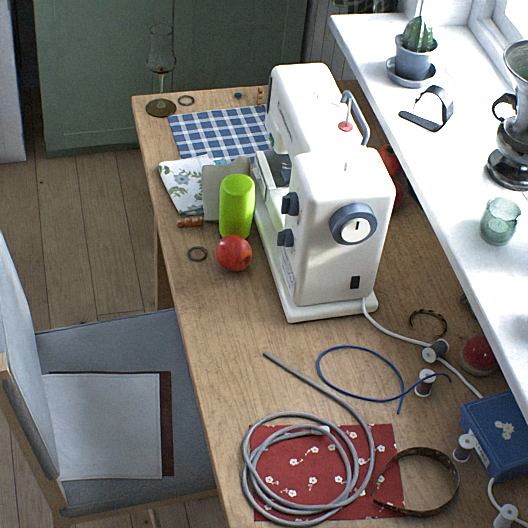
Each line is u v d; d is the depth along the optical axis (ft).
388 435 4.975
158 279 7.979
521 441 4.804
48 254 9.018
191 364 5.204
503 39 6.402
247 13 9.073
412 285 5.772
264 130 6.712
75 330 6.408
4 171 9.804
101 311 8.579
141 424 5.907
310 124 5.215
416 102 5.743
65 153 10.015
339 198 4.840
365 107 7.020
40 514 7.060
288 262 5.383
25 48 10.509
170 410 6.019
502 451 4.752
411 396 5.175
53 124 9.455
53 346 6.290
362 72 6.201
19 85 9.862
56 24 8.622
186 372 6.242
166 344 6.365
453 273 5.875
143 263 9.047
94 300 8.663
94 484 5.558
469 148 5.728
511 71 4.931
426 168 5.551
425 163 5.583
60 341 6.327
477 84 6.235
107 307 8.619
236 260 5.572
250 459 4.774
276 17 9.189
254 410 5.022
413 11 6.646
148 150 6.453
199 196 6.126
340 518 4.596
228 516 4.555
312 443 4.903
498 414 4.919
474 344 5.282
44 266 8.903
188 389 6.153
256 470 4.755
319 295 5.368
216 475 4.724
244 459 4.799
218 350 5.289
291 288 5.384
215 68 9.472
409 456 4.894
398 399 5.153
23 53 10.551
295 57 9.591
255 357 5.277
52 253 9.032
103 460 5.661
